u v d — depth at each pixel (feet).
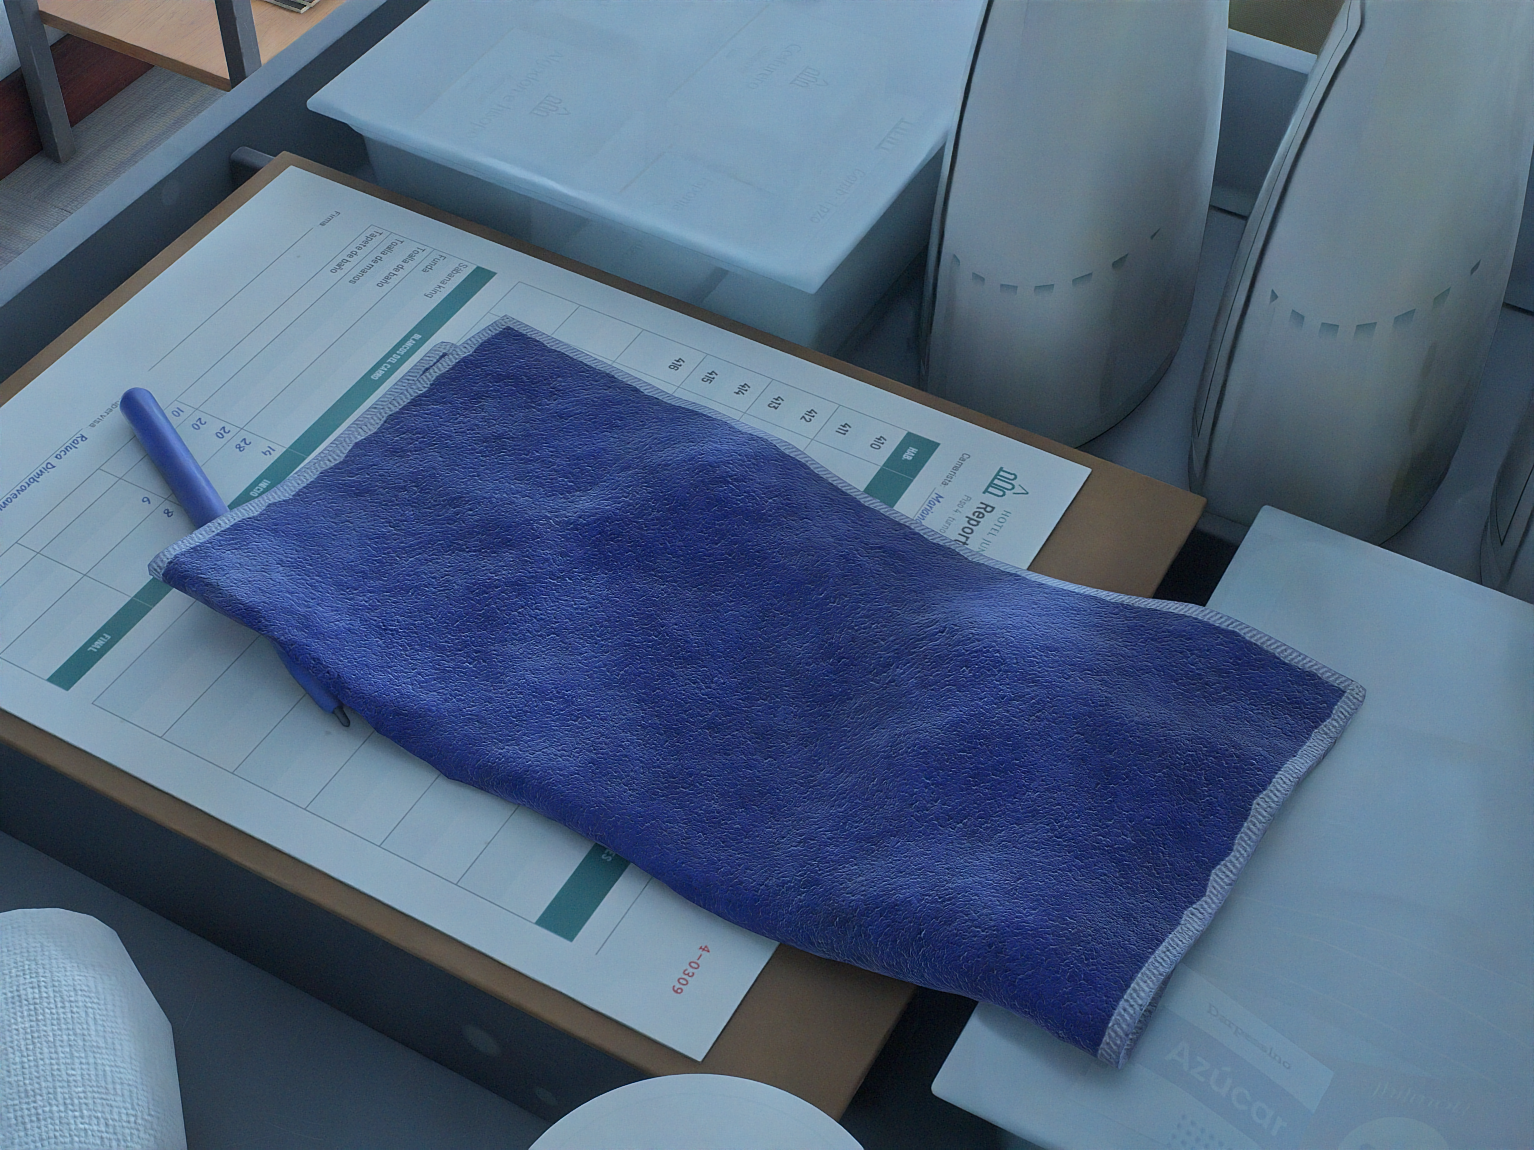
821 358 2.089
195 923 1.811
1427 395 2.023
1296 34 3.757
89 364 2.059
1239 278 2.007
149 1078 1.573
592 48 2.436
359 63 2.466
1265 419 2.010
